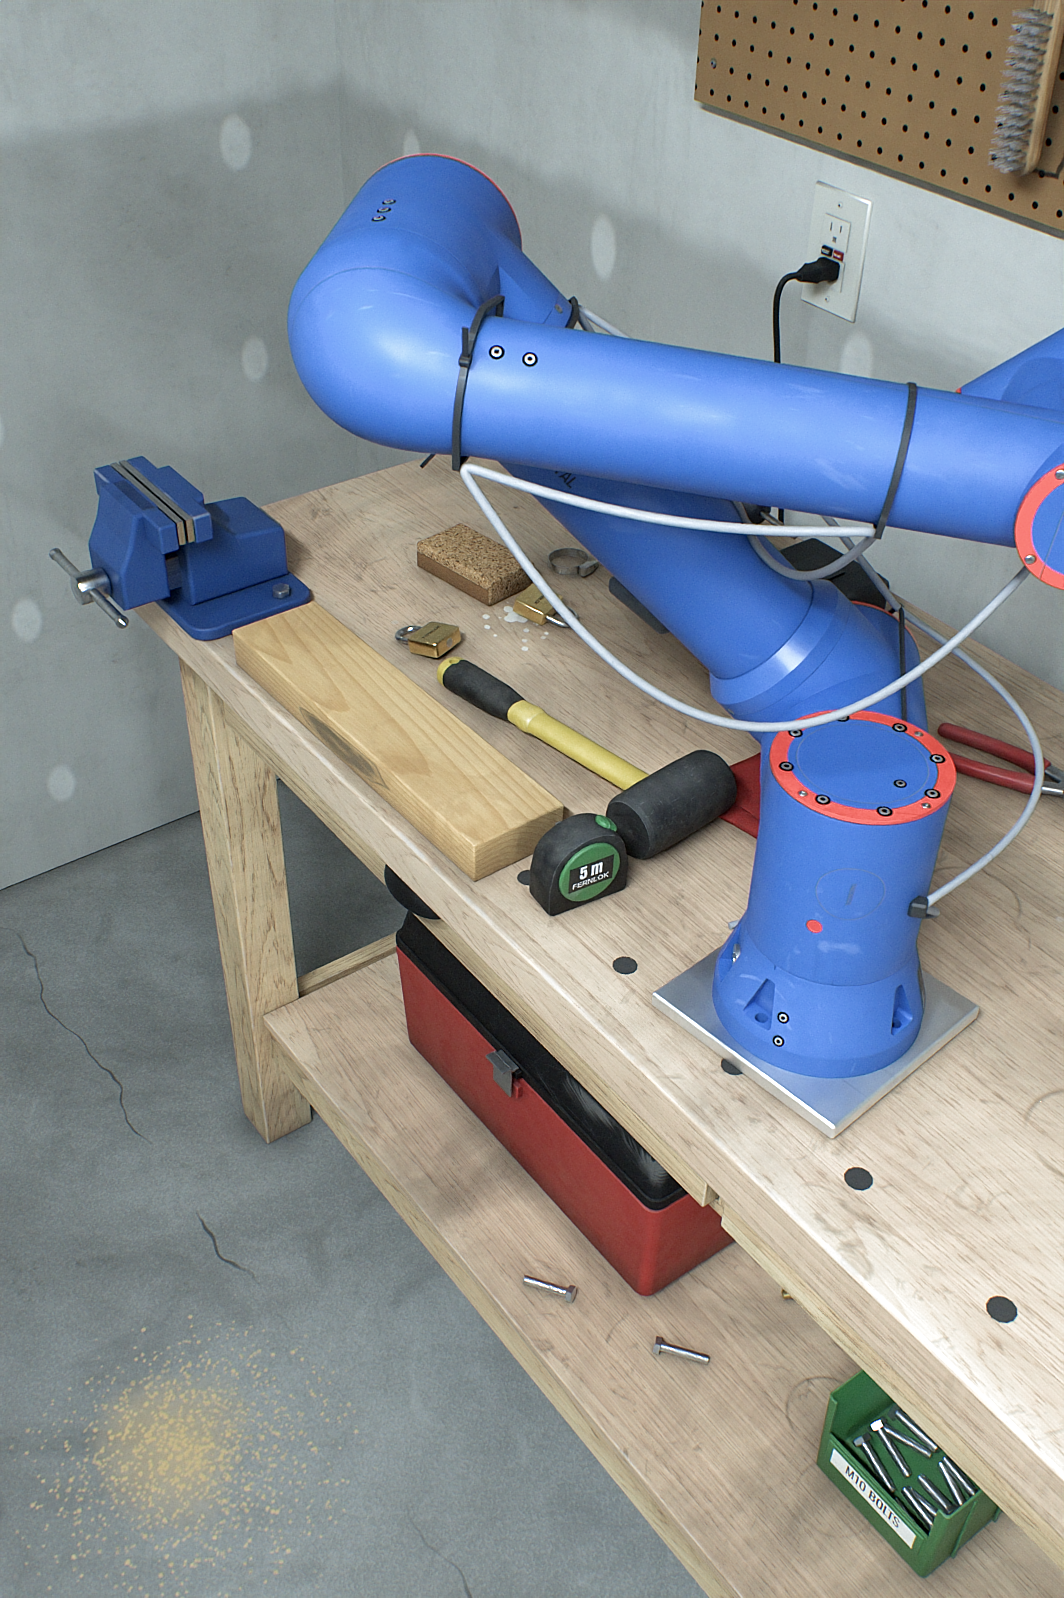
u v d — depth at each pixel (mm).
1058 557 828
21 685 2333
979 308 1408
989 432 814
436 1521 1719
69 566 1486
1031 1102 1062
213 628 1476
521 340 824
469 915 1214
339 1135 1920
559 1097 1628
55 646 2333
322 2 2060
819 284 1548
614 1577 1676
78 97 1935
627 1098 1110
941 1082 1074
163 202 2073
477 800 1243
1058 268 1326
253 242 2183
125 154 2009
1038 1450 865
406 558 1613
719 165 1606
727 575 1026
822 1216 985
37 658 2325
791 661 1047
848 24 1381
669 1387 1584
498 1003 1689
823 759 983
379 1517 1721
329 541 1637
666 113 1641
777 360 1548
